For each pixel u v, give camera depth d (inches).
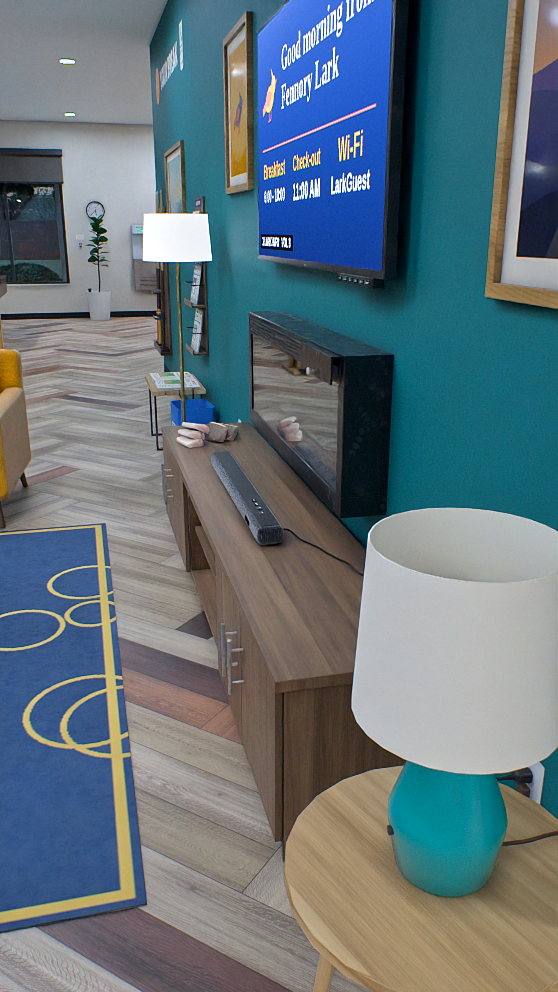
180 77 221.10
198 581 126.05
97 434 229.48
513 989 37.68
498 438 64.15
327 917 41.63
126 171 513.14
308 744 70.44
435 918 41.58
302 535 99.34
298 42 99.16
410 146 76.26
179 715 96.50
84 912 68.31
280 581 86.29
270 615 78.65
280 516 105.93
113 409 261.61
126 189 516.51
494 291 60.78
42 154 494.70
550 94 52.89
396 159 74.39
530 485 59.99
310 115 96.66
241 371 167.61
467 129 65.16
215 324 195.52
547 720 37.35
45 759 88.09
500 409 63.48
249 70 136.58
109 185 513.31
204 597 120.55
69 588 130.22
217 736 92.50
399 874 44.43
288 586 85.08
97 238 509.80
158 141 286.72
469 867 41.62
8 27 265.46
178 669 106.62
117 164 510.56
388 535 42.56
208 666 107.37
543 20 53.00
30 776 85.34
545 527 40.97
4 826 78.16
